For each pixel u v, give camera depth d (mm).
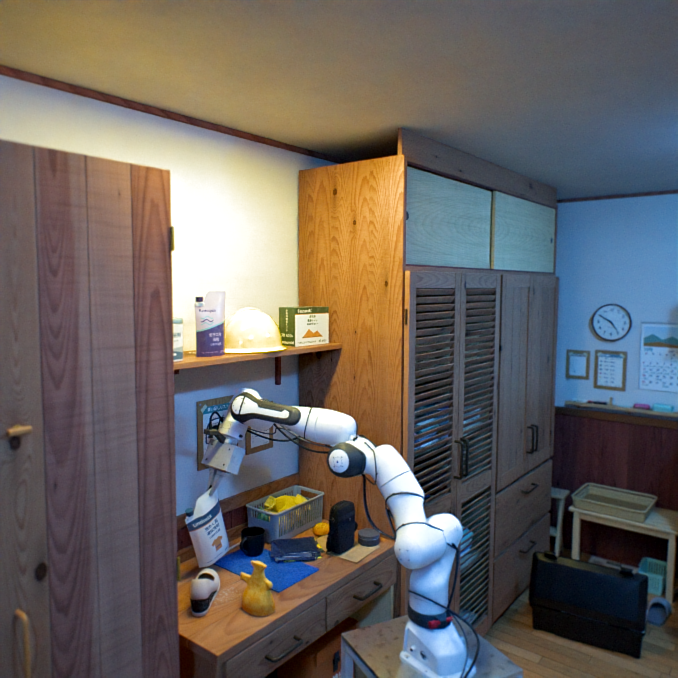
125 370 1409
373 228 2323
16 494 1227
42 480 1268
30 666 1269
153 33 1400
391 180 2259
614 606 2942
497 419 2999
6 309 1192
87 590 1363
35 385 1246
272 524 2292
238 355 2018
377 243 2315
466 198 2708
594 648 3023
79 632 1353
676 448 3714
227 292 2287
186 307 2139
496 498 3027
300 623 1889
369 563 2183
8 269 1191
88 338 1332
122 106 1895
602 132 2286
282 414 1913
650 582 3692
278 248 2494
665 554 3789
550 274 3550
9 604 1228
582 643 3064
